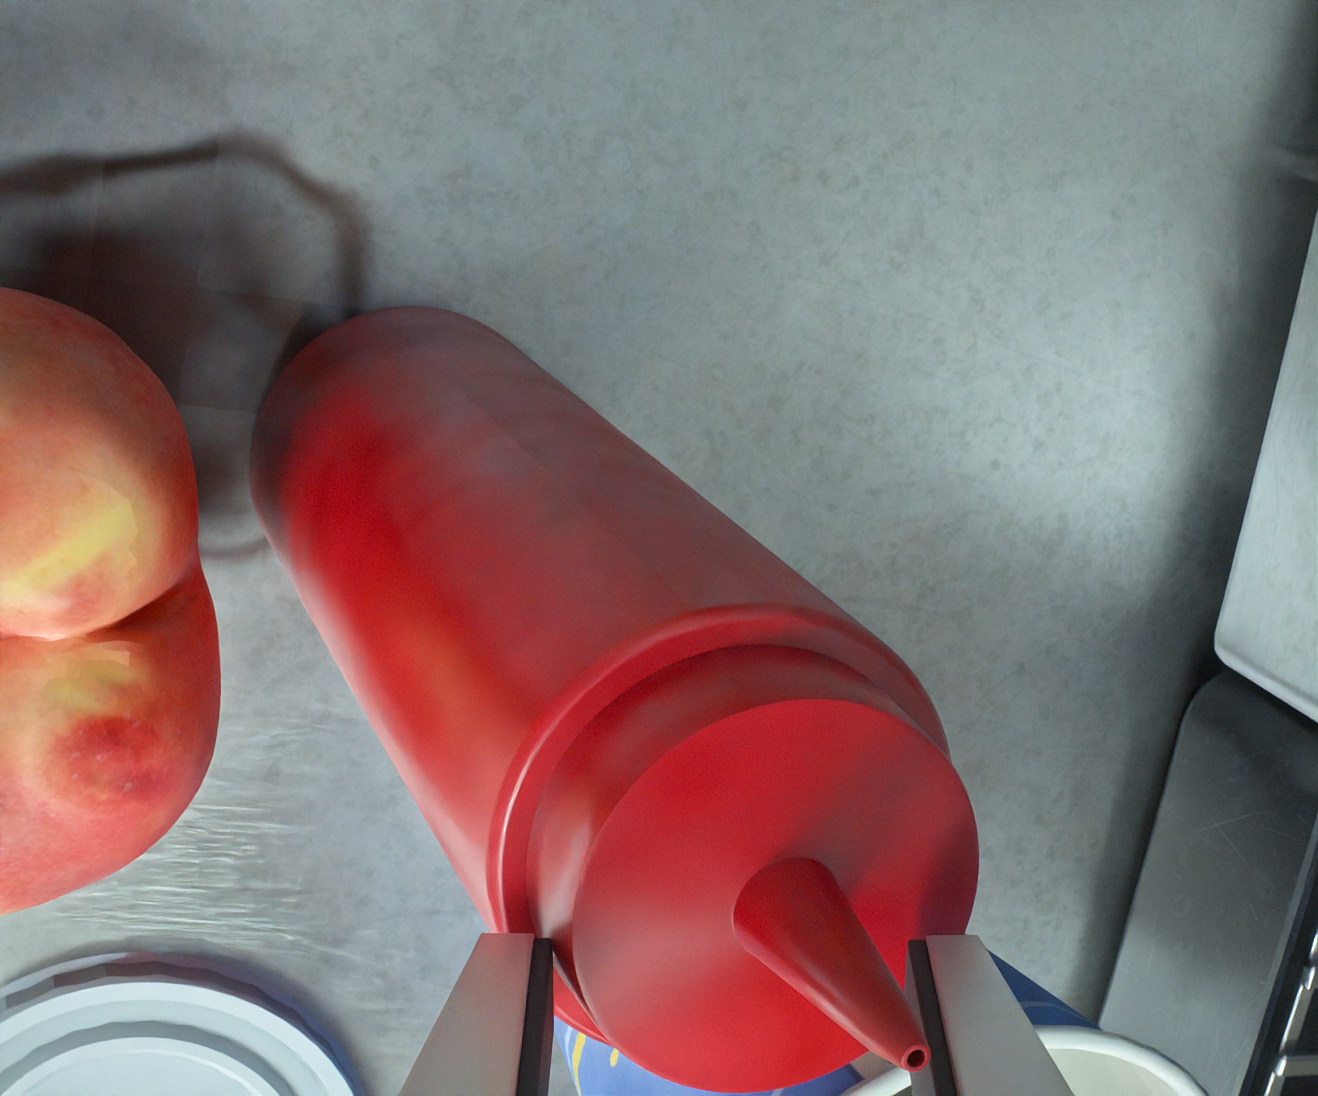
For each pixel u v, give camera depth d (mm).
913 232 411
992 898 462
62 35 351
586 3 378
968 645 441
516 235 387
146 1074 403
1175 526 450
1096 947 475
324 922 413
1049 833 462
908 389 421
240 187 368
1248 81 426
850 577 428
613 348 399
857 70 398
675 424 407
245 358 377
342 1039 421
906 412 422
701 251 399
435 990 425
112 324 367
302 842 407
